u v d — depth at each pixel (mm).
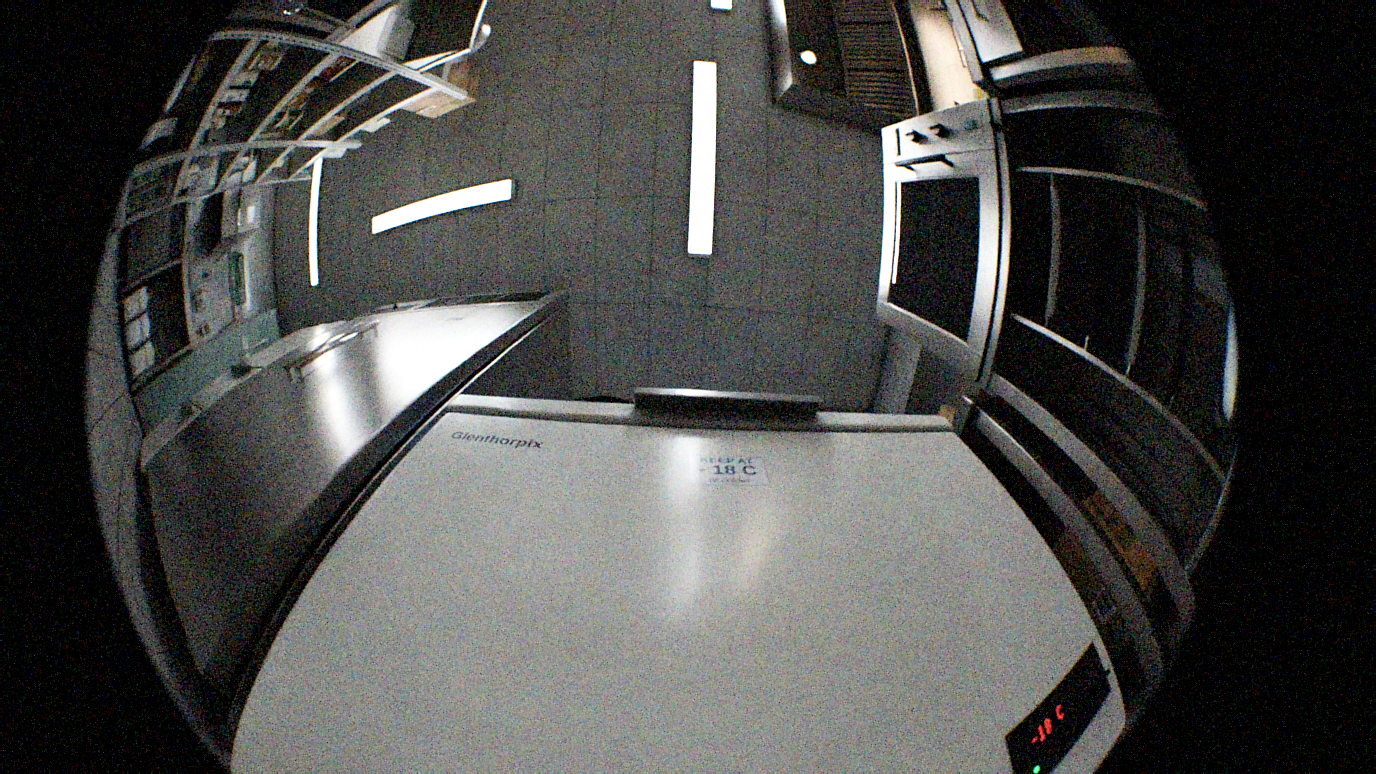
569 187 1684
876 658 188
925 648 179
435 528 312
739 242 1794
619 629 241
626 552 321
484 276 1900
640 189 1690
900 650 188
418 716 119
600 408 575
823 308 1919
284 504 245
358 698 103
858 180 1563
